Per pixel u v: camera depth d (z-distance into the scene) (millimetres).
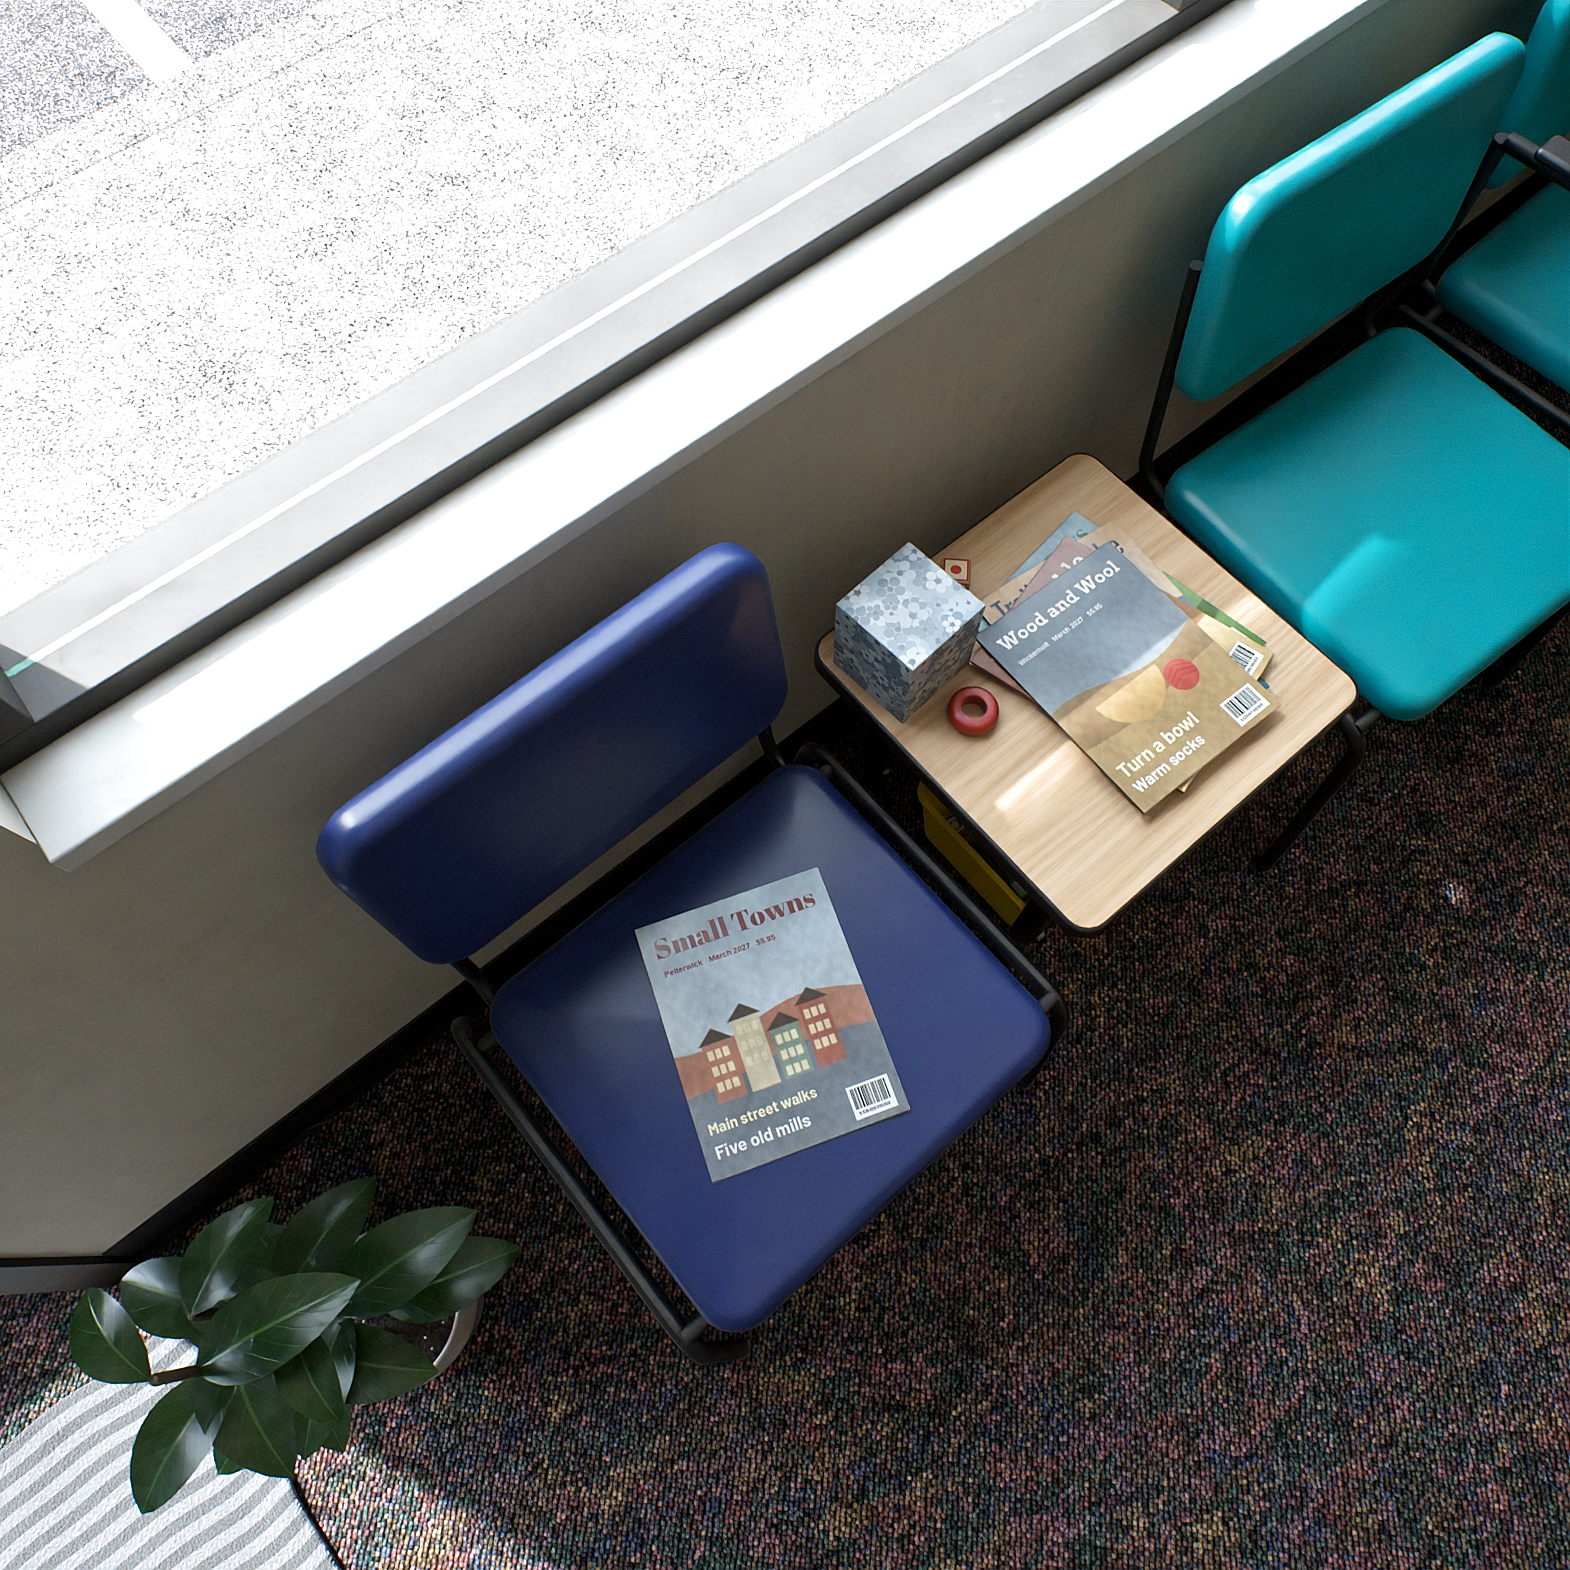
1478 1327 1449
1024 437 1437
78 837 801
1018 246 1083
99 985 979
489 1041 1209
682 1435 1413
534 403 917
